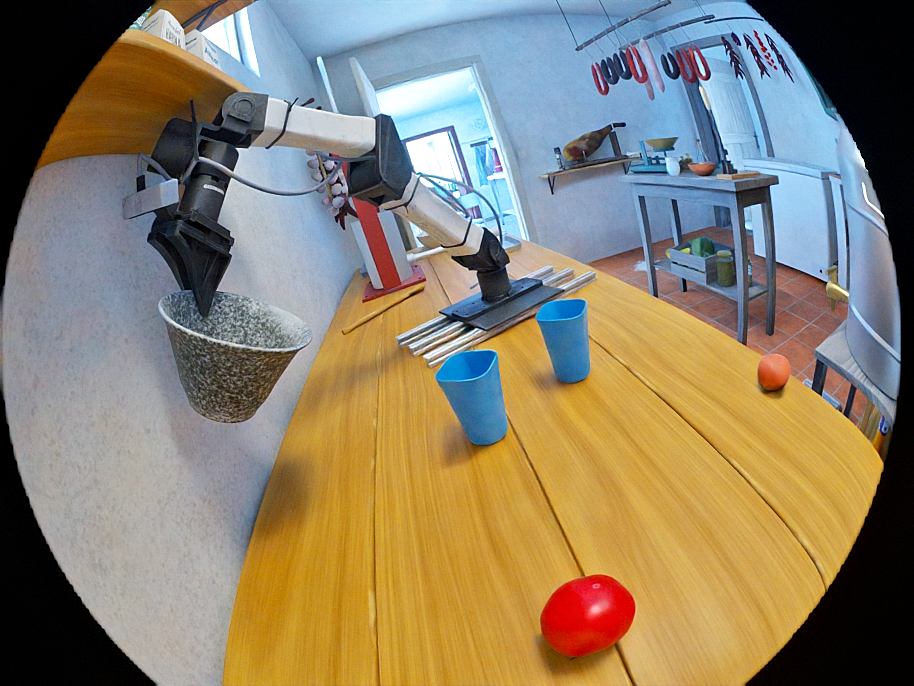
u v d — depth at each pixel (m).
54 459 0.153
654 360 0.491
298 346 0.360
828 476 0.198
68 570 0.092
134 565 0.203
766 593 0.154
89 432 0.218
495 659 0.211
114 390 0.274
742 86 2.848
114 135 0.245
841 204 1.222
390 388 0.661
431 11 2.133
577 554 0.281
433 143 11.001
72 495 0.161
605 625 0.167
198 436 0.405
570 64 2.746
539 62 2.722
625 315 0.636
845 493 0.162
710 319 1.925
